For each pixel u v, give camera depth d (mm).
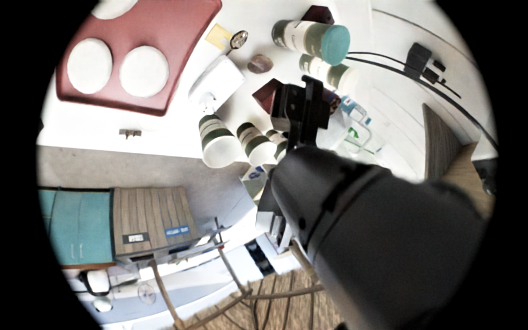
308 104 100
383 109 483
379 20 131
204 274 4336
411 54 117
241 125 352
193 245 1321
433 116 188
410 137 414
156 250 846
